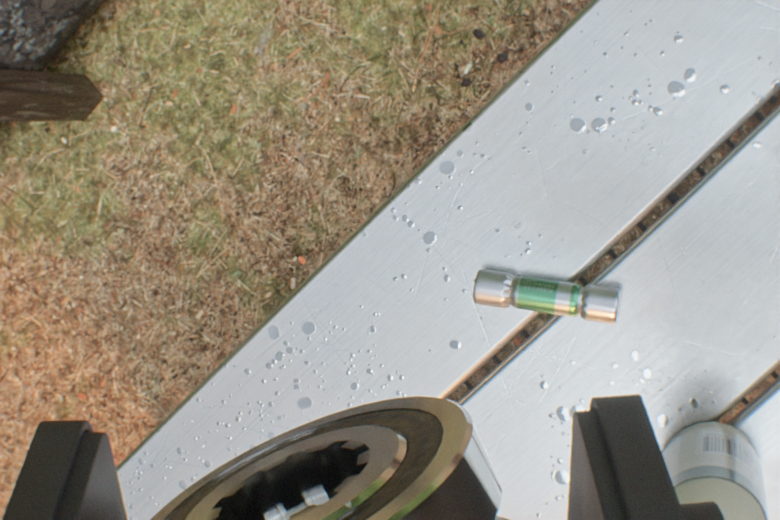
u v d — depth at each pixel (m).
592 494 0.112
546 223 0.432
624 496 0.106
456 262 0.443
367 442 0.128
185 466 0.483
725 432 0.404
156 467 0.487
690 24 0.410
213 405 0.476
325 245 1.239
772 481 0.418
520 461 0.444
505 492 0.446
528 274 0.436
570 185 0.428
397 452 0.121
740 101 0.408
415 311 0.449
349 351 0.458
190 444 0.481
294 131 1.236
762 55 0.404
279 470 0.133
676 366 0.424
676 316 0.422
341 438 0.132
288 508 0.133
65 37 1.193
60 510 0.110
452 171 0.440
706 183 0.415
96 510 0.116
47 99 1.182
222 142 1.259
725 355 0.419
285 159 1.241
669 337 0.424
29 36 1.142
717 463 0.363
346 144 1.222
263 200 1.253
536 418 0.440
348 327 0.457
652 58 0.415
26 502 0.109
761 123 0.408
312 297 0.460
